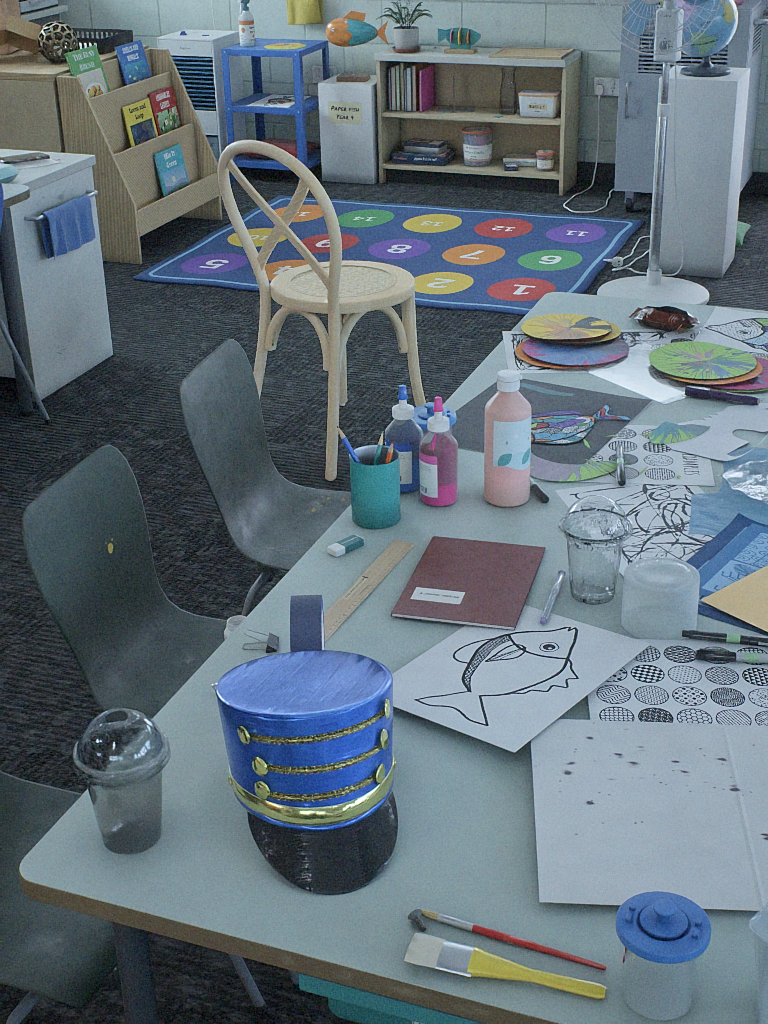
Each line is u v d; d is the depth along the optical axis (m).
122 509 2.373
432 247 5.882
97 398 4.488
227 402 2.759
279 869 1.498
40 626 3.244
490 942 1.411
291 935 1.427
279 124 7.263
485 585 2.035
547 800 1.588
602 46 6.521
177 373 4.667
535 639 1.903
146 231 5.798
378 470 2.173
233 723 1.536
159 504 3.795
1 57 5.975
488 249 5.835
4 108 5.712
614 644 1.879
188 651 2.401
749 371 2.733
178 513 3.744
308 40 6.923
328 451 3.877
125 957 1.608
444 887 1.484
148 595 2.423
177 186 6.086
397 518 2.229
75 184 4.498
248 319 5.138
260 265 3.919
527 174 6.628
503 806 1.601
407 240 5.985
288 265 5.706
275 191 6.822
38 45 5.762
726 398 2.634
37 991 1.714
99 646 2.283
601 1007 1.332
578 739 1.690
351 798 1.518
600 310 3.129
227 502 2.707
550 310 3.138
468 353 4.765
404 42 6.605
